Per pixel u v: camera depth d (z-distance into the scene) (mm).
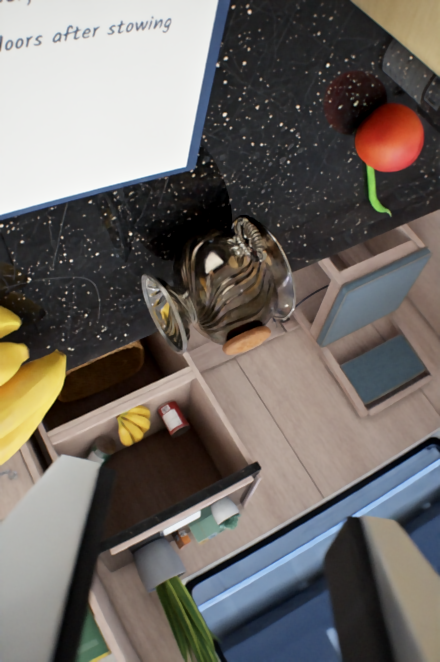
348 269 2089
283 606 3900
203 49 318
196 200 441
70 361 542
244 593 3988
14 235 370
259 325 448
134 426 1855
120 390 2304
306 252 610
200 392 1920
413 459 4561
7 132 297
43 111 298
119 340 558
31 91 284
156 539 1827
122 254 449
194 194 434
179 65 319
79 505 53
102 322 516
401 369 2410
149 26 287
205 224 474
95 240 418
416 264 2154
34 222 370
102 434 1954
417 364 2430
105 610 1476
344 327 2313
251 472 1726
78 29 268
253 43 338
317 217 560
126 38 286
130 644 1747
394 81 440
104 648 1493
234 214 483
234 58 341
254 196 476
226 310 427
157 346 2231
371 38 385
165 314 480
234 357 2421
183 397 2060
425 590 53
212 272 422
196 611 1736
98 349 551
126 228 425
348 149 488
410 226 2433
